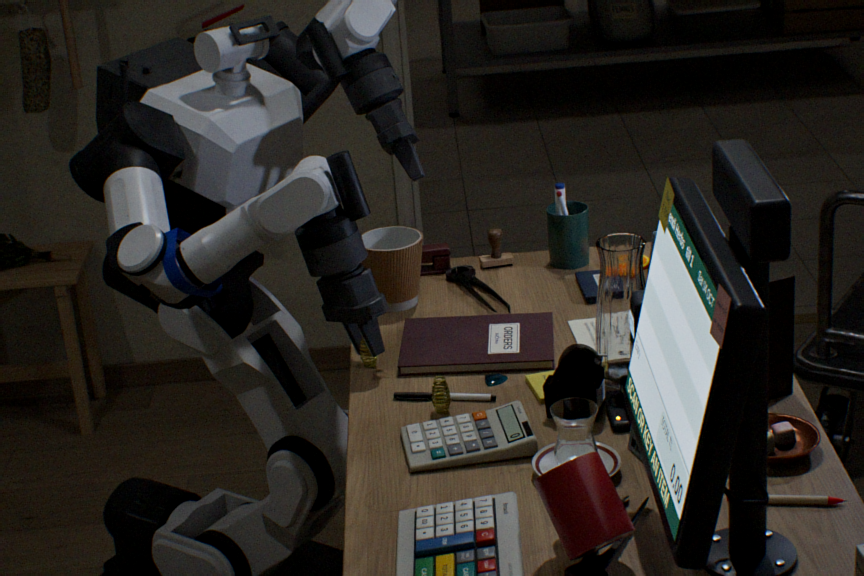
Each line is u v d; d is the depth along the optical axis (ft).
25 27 13.128
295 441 9.033
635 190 18.149
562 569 5.864
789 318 6.844
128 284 9.376
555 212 8.543
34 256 13.297
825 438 6.608
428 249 8.494
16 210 13.754
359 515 6.320
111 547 11.914
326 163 7.424
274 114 8.617
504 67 23.326
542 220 17.494
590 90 21.925
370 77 8.331
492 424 6.800
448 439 6.711
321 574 10.370
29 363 13.796
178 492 10.276
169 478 12.813
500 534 5.926
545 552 5.976
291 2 13.118
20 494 12.753
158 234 7.398
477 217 17.732
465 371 7.415
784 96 21.012
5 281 13.045
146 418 13.816
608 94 21.686
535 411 7.017
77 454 13.304
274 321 9.284
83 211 13.777
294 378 9.363
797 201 17.455
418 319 7.884
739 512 5.703
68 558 11.817
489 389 7.245
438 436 6.752
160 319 9.212
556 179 18.690
